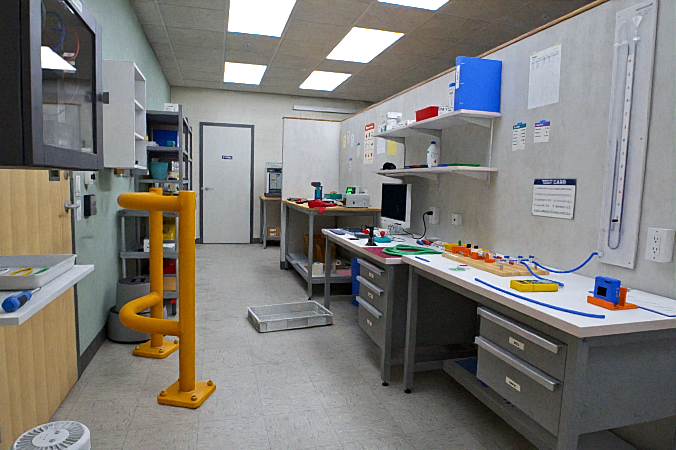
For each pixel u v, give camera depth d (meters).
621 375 1.330
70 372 2.229
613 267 1.739
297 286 4.707
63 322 2.136
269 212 7.861
